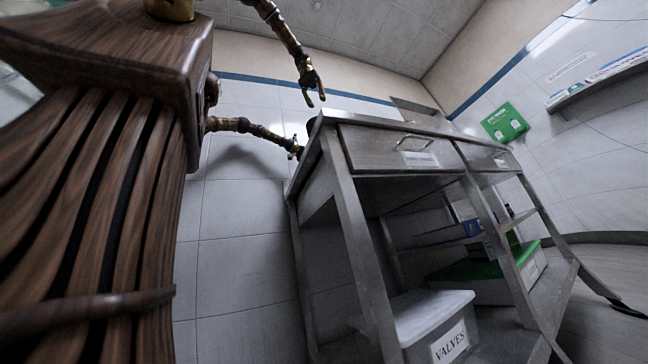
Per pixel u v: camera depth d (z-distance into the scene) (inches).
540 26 47.03
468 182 20.24
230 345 21.06
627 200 35.68
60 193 5.48
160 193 9.07
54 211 5.15
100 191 6.38
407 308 17.51
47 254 4.58
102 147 7.12
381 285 10.12
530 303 13.22
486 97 69.83
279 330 23.82
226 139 37.72
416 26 73.86
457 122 84.57
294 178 25.90
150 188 8.25
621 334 17.30
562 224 45.04
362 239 11.33
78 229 5.85
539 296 16.73
